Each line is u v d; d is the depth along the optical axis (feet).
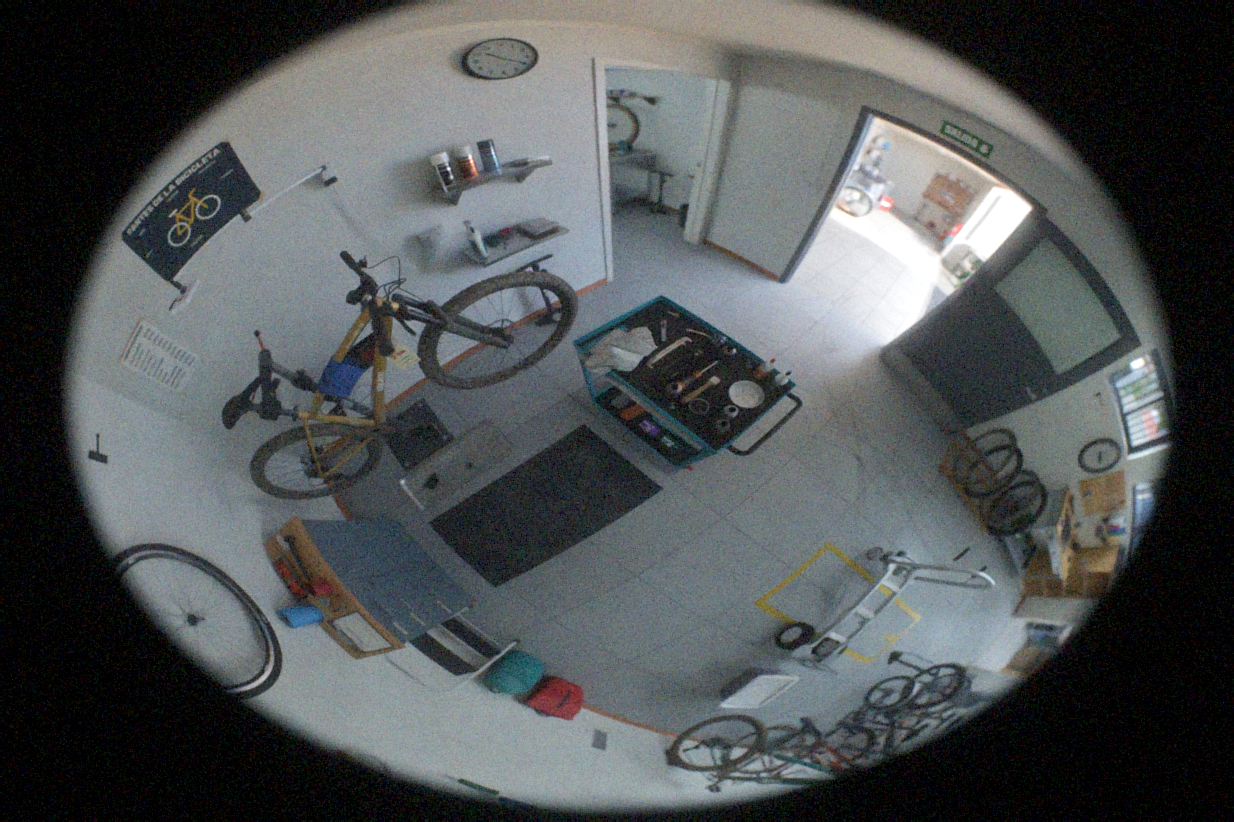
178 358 1.314
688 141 6.066
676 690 3.123
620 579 4.703
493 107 1.935
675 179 8.024
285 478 3.898
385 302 1.935
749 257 7.903
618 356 3.351
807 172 4.176
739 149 4.635
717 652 3.718
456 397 6.357
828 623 3.779
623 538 5.091
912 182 10.014
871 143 6.636
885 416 6.021
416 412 6.173
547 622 4.200
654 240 8.667
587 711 2.556
